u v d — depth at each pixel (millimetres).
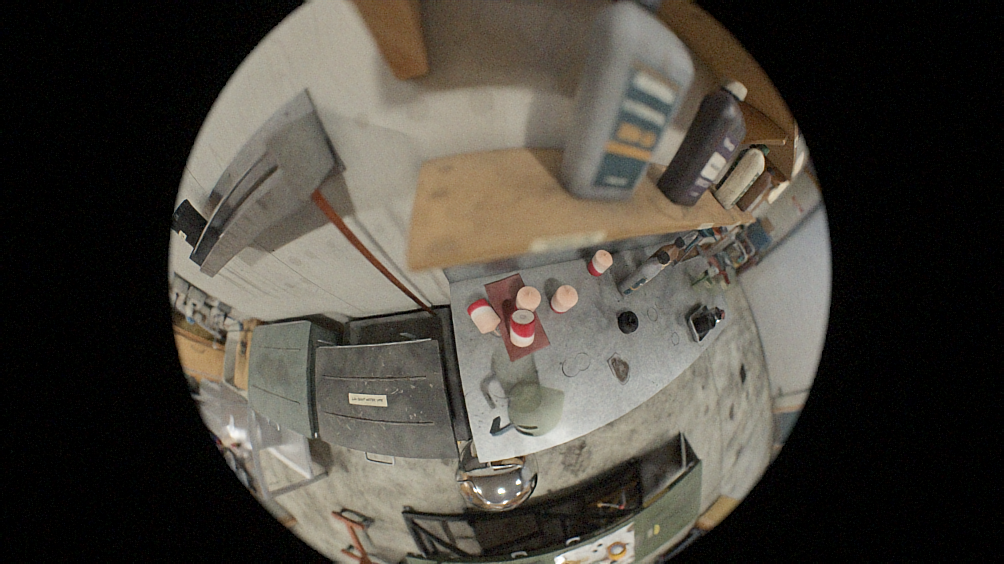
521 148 253
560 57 126
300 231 249
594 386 440
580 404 416
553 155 243
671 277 623
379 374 444
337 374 421
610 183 162
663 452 714
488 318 485
